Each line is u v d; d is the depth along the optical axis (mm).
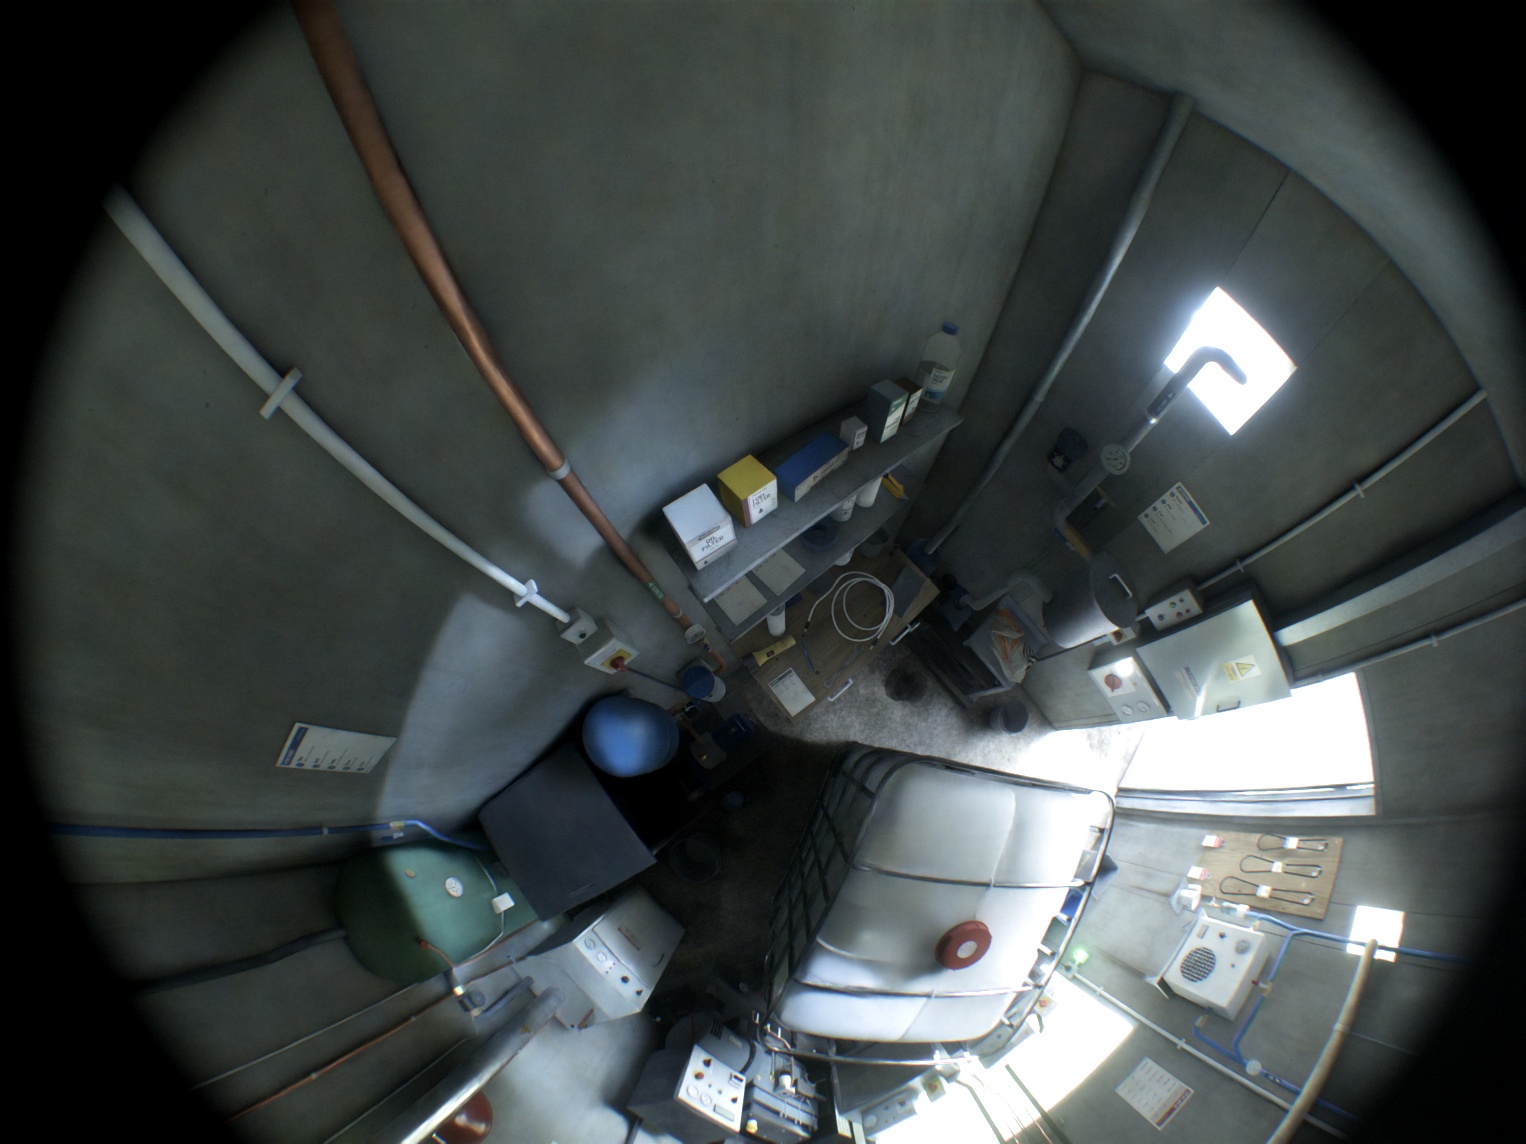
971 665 1735
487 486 346
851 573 1430
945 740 1964
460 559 376
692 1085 398
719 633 1426
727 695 2089
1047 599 1198
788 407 666
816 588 1382
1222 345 313
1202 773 978
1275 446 263
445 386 215
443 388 214
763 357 517
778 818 1800
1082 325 596
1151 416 559
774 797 1851
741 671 2147
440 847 666
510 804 926
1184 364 385
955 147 243
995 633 1710
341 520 181
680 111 118
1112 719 1388
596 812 956
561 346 290
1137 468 761
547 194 135
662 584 859
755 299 407
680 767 1910
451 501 312
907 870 775
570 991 655
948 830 818
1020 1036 426
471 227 113
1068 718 1758
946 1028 466
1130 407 667
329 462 138
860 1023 519
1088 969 663
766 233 315
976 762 1896
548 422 355
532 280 203
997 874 738
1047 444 1050
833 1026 518
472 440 286
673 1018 884
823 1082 635
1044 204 418
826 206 309
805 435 751
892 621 1357
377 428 173
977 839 798
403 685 387
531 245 171
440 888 502
